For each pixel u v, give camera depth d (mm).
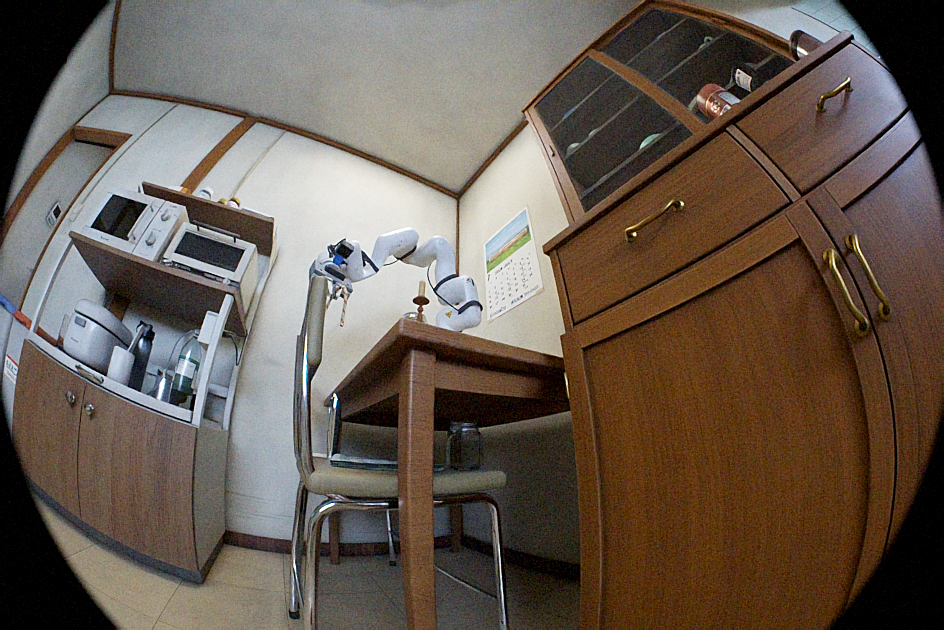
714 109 319
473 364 540
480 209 1991
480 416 1202
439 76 1449
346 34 1081
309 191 1537
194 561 277
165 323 779
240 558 521
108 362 384
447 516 1222
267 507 782
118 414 306
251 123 1387
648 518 257
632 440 321
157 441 373
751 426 197
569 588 595
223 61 922
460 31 1168
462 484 460
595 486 333
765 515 138
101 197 542
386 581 680
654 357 332
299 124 1599
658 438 292
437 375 484
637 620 181
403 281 1707
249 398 944
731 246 258
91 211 487
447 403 939
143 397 392
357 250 841
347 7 912
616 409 358
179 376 569
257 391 979
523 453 1076
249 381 972
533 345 1213
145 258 521
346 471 374
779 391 180
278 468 894
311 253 1403
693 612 133
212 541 438
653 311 343
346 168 1797
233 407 881
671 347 314
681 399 283
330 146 1787
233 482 742
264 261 1214
